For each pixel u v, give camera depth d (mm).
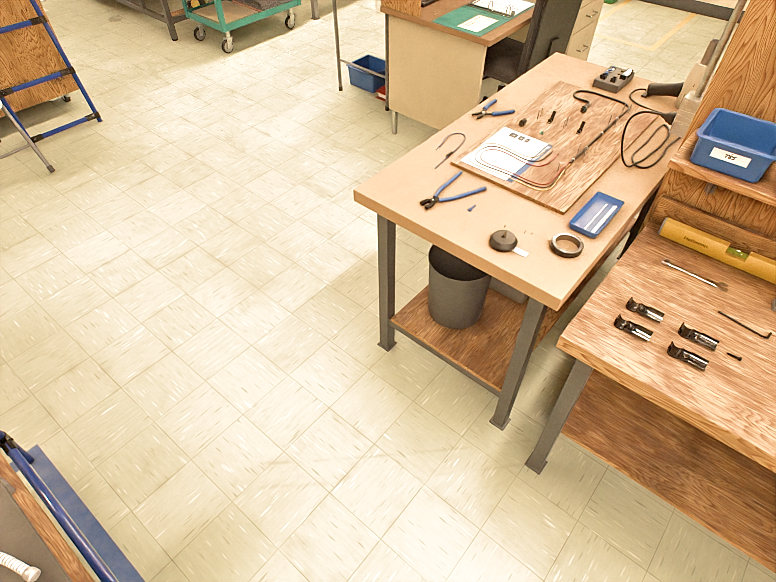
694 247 1448
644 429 1656
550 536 1641
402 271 2441
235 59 3992
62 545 1428
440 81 2803
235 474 1768
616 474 1780
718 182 1199
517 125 1788
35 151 2889
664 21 4576
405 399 1971
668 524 1670
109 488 1734
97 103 3501
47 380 2018
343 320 2234
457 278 2016
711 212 1448
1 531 951
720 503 1500
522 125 1778
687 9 4722
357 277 2411
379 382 2022
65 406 1941
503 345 1877
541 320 1455
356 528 1651
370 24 4494
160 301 2300
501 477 1768
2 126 3286
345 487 1740
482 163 1628
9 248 2524
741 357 1192
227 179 2929
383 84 3671
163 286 2362
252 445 1840
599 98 1923
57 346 2128
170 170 2983
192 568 1571
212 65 3917
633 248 1455
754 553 1411
